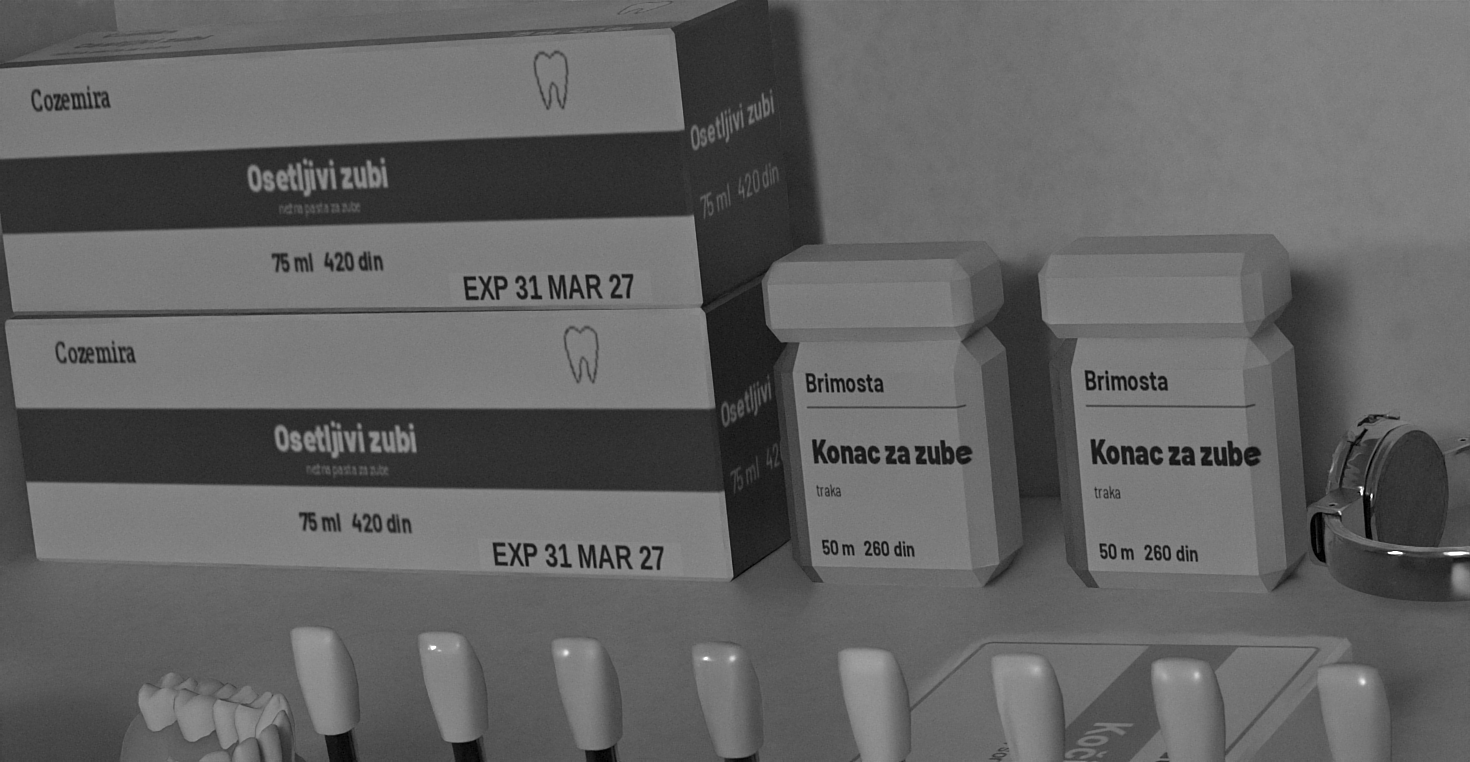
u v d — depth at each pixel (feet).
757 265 2.534
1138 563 2.346
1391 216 2.415
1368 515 2.241
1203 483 2.311
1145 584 2.357
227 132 2.650
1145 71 2.485
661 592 2.510
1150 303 2.305
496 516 2.591
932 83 2.569
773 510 2.553
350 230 2.611
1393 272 2.422
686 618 2.448
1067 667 1.984
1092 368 2.335
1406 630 2.214
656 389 2.504
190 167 2.674
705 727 2.243
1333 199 2.434
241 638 2.553
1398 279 2.422
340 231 2.616
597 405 2.530
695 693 2.305
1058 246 2.545
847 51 2.598
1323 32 2.414
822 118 2.619
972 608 2.379
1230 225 2.476
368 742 2.309
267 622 2.579
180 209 2.687
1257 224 2.465
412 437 2.613
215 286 2.684
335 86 2.593
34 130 2.744
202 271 2.688
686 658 2.371
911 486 2.413
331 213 2.617
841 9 2.594
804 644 2.362
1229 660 1.955
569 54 2.487
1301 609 2.280
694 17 2.473
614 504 2.540
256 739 1.907
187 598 2.663
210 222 2.675
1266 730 1.853
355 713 1.747
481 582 2.593
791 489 2.462
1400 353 2.431
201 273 2.689
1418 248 2.410
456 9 2.672
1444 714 2.075
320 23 2.711
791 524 2.475
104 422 2.752
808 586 2.474
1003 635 2.049
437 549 2.622
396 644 2.489
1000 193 2.559
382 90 2.572
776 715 2.245
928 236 2.595
